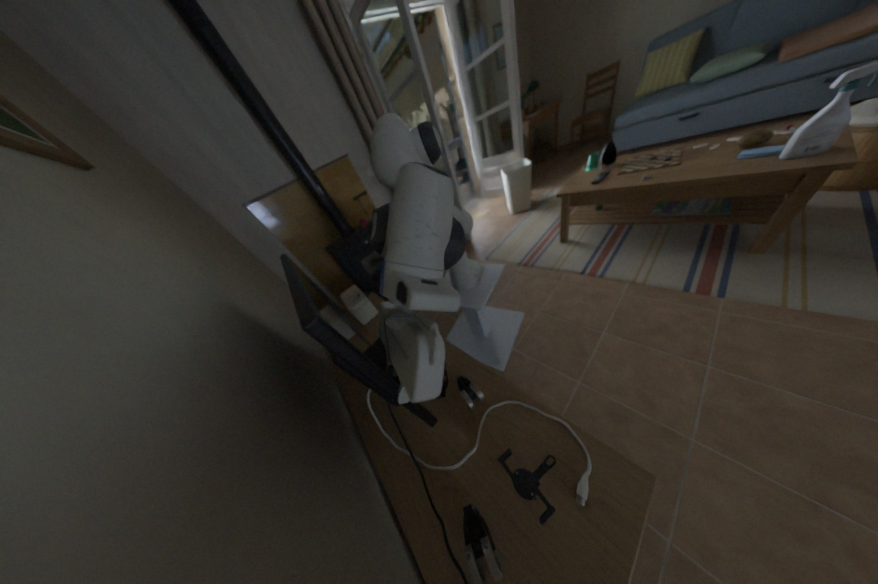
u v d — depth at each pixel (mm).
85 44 976
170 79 1148
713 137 1893
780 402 644
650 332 932
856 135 957
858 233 886
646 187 1085
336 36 1414
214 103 1270
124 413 215
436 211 223
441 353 206
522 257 1720
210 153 1316
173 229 697
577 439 407
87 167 524
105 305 291
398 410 615
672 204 1249
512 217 2353
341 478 410
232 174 1404
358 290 1071
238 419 322
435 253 239
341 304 2184
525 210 2351
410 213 220
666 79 2140
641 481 342
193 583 167
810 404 619
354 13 1510
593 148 2926
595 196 1303
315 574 243
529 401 494
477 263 1018
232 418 315
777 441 595
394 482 483
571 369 952
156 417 236
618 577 289
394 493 468
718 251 1078
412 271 229
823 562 460
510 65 1994
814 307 770
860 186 1009
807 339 720
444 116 4394
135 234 489
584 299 1194
